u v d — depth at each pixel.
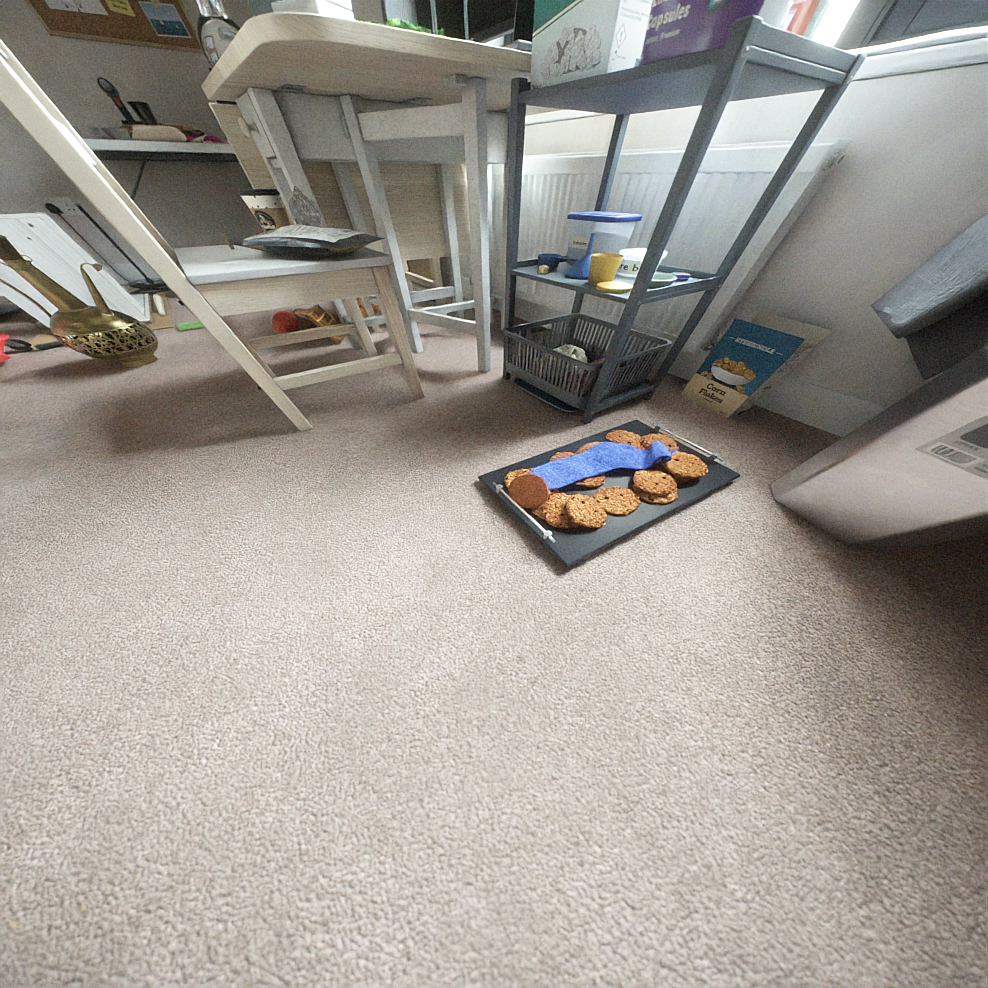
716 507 0.663
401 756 0.378
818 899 0.303
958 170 0.523
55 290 0.937
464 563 0.567
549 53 0.475
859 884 0.309
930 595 0.524
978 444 0.400
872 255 0.641
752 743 0.386
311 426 0.865
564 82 0.483
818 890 0.307
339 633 0.479
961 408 0.399
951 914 0.297
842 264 0.678
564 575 0.550
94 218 1.806
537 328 1.451
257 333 1.402
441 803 0.349
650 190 0.789
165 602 0.514
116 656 0.456
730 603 0.514
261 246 0.584
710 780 0.363
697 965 0.277
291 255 0.614
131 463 0.764
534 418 0.908
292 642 0.470
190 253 0.655
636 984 0.271
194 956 0.280
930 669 0.445
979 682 0.433
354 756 0.377
